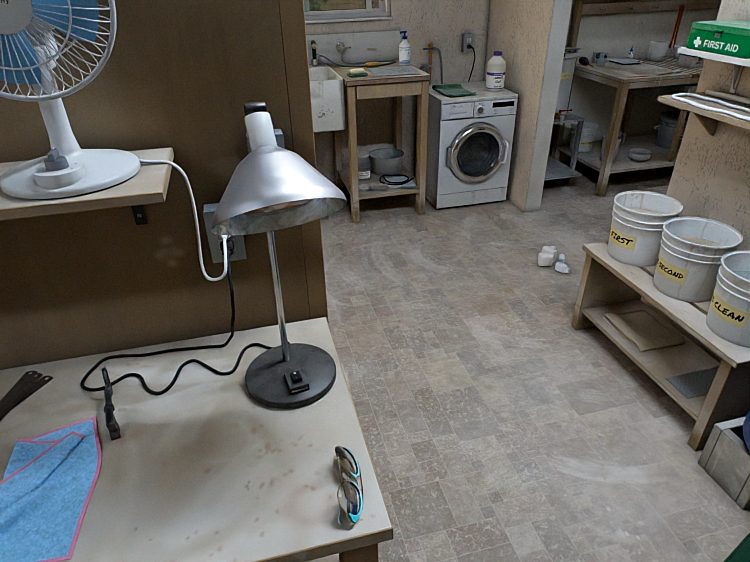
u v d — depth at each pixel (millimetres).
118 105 963
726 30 1751
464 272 2946
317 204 920
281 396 1044
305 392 1052
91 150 896
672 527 1619
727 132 2017
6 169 927
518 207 3672
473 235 3333
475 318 2571
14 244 1040
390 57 3642
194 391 1090
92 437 986
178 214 1091
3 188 817
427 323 2544
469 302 2691
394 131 3885
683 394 1935
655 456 1847
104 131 979
